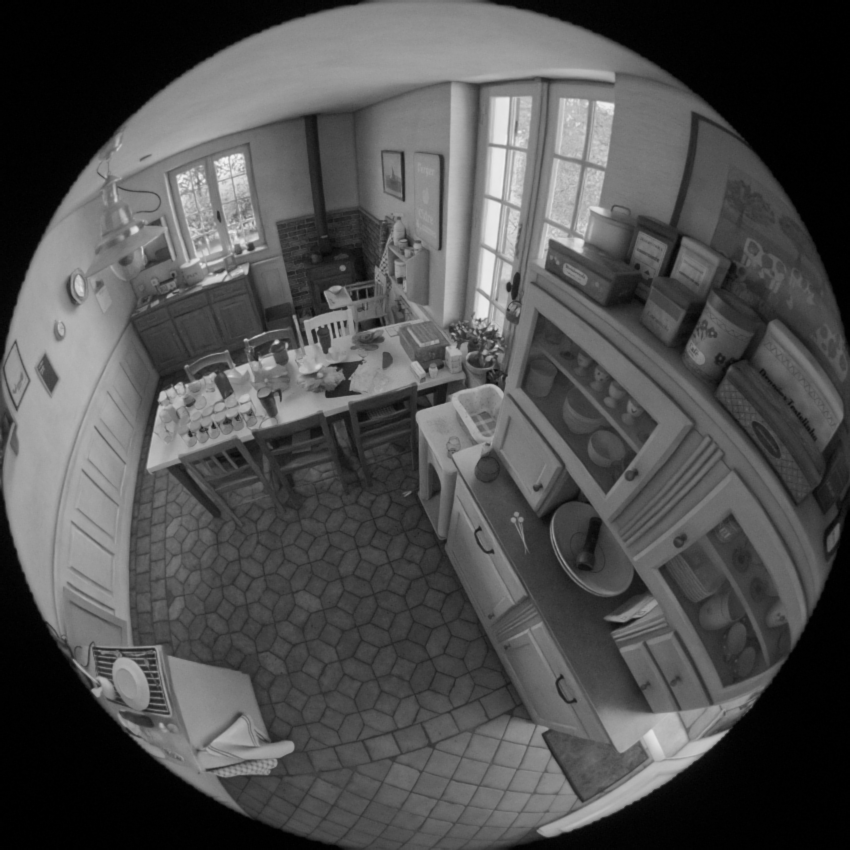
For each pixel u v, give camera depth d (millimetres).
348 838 712
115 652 756
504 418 1190
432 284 2238
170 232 2614
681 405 525
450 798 1040
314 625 1755
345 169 3011
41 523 962
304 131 2501
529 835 693
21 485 817
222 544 2058
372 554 2089
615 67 394
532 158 1093
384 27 359
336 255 3453
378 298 2780
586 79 641
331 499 2353
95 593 1282
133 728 505
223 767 704
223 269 3200
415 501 2359
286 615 1779
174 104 468
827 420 275
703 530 498
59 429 1386
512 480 1294
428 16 289
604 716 688
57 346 1397
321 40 391
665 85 329
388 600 1889
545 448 999
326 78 879
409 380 2037
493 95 1098
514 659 1374
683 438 531
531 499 1159
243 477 1914
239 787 888
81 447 1625
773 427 349
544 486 1054
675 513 586
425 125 1506
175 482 2373
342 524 2228
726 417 437
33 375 1077
